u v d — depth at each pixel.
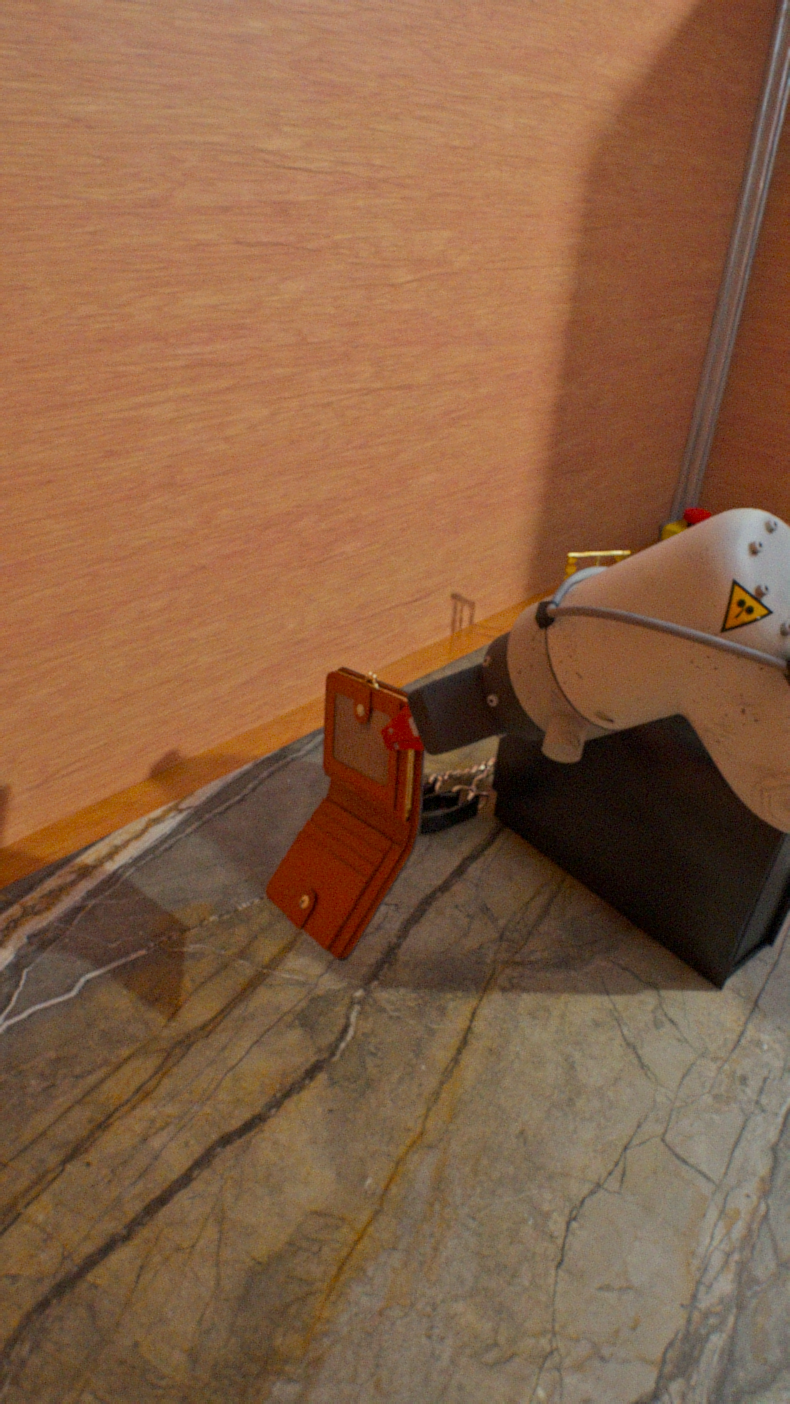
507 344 0.944
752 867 0.583
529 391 1.008
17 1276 0.453
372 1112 0.550
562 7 0.792
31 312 0.570
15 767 0.712
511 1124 0.548
